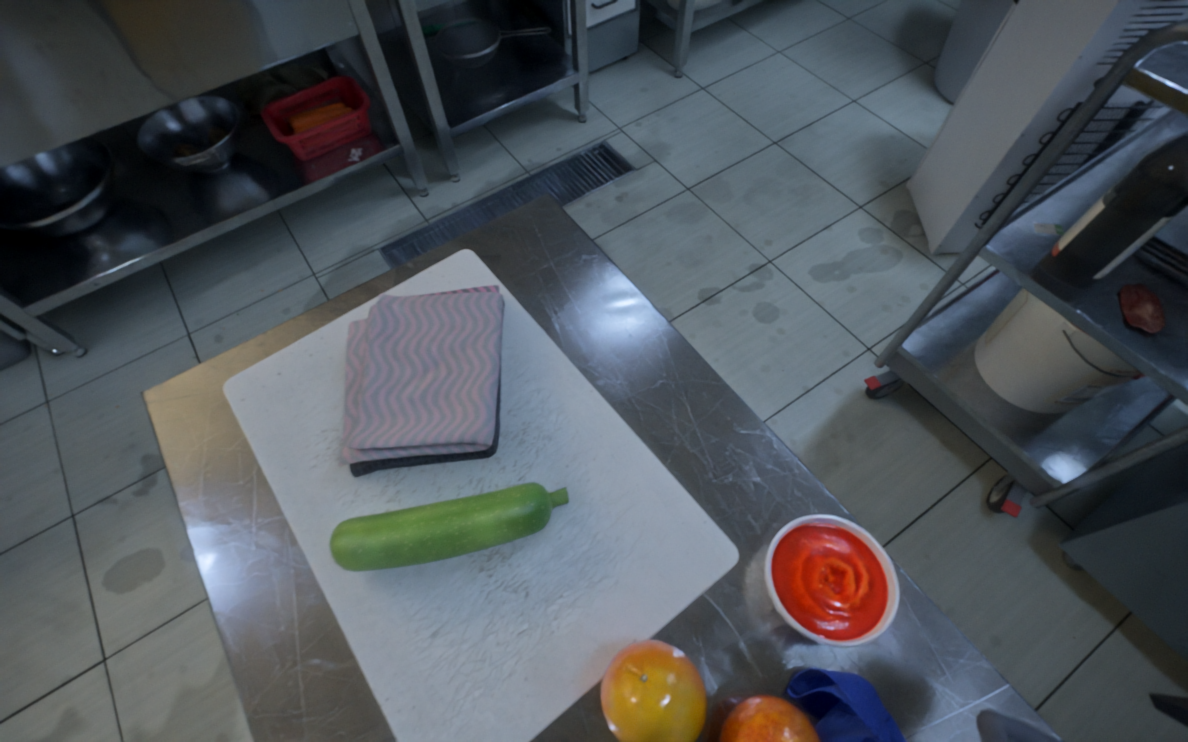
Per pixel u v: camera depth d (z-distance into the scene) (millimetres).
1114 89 752
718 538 480
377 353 546
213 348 1654
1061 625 1217
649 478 508
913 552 1302
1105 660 1182
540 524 468
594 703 436
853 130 2023
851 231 1789
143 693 1215
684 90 2170
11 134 1205
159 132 1670
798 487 514
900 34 2301
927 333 1333
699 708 377
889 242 1761
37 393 1599
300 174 1684
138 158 1746
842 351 1574
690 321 1641
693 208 1862
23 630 1287
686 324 1636
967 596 1252
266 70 1867
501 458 522
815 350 1578
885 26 2332
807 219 1821
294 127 1701
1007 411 1228
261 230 1883
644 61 2271
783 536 460
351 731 433
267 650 463
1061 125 1336
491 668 437
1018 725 149
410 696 430
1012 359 1171
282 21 1332
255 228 1888
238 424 566
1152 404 1224
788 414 1485
